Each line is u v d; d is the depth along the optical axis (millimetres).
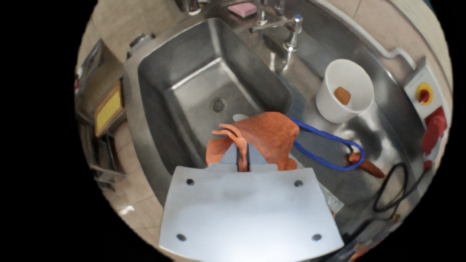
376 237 64
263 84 530
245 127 287
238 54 578
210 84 693
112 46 622
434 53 142
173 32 513
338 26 383
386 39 281
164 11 819
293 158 323
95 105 689
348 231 212
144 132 326
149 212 730
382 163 307
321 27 442
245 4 541
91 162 373
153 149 308
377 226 156
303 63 452
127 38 711
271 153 222
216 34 625
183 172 92
